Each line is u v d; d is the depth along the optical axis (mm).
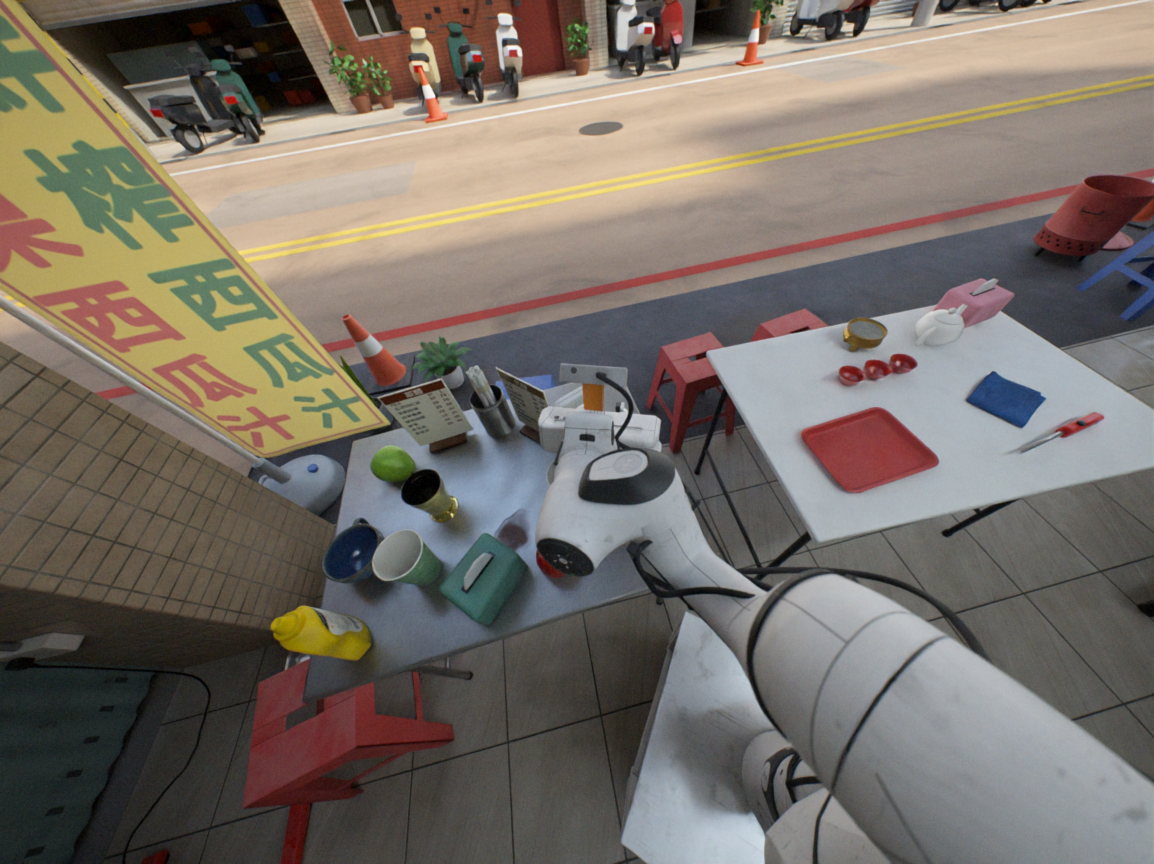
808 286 2413
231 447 1426
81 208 828
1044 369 939
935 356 1002
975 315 1014
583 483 407
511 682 1212
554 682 1201
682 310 2383
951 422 868
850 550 1367
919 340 983
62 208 819
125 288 962
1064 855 126
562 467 474
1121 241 2335
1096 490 1417
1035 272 2276
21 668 882
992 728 152
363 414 1506
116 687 1185
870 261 2523
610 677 1195
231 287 1029
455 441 964
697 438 1749
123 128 759
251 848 1029
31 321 949
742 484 1576
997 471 782
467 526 822
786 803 497
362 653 669
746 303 2364
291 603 1328
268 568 1271
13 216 807
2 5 620
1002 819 136
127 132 764
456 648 672
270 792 777
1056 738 148
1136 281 2116
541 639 1283
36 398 813
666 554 406
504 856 974
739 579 369
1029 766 142
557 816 1010
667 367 1531
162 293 993
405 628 702
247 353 1181
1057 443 809
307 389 1344
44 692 1037
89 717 1112
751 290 2447
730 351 1093
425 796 1061
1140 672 1078
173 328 1065
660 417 1848
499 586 659
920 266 2431
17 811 955
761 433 901
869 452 837
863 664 184
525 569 731
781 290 2414
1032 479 764
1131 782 137
